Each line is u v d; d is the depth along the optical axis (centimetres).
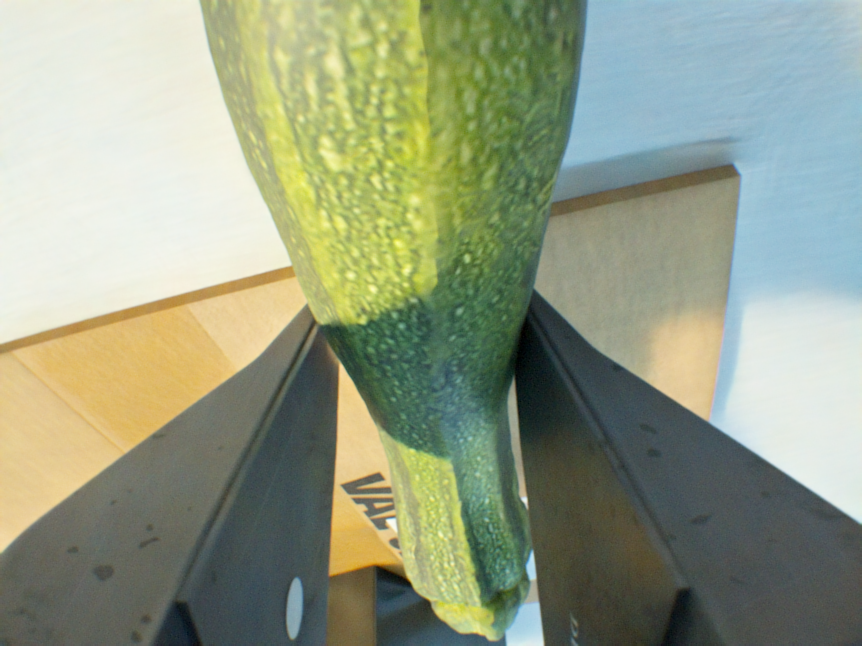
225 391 7.3
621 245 10.6
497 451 11.5
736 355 13.8
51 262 10.7
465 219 5.8
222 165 9.5
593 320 12.0
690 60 8.5
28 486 16.5
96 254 10.7
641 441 6.2
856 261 11.6
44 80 8.1
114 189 9.7
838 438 17.2
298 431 7.9
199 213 10.2
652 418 6.5
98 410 13.7
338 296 7.0
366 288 6.7
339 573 21.6
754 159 9.8
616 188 10.2
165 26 7.8
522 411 10.1
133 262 10.9
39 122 8.6
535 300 9.8
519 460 16.0
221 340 12.0
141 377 12.8
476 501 12.2
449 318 7.1
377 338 7.5
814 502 5.1
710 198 9.9
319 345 9.1
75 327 11.8
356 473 16.1
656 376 13.5
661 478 5.6
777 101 9.0
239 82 5.1
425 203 5.5
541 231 6.7
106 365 12.4
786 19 7.9
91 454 15.1
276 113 5.1
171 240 10.6
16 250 10.5
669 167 9.9
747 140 9.5
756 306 12.5
